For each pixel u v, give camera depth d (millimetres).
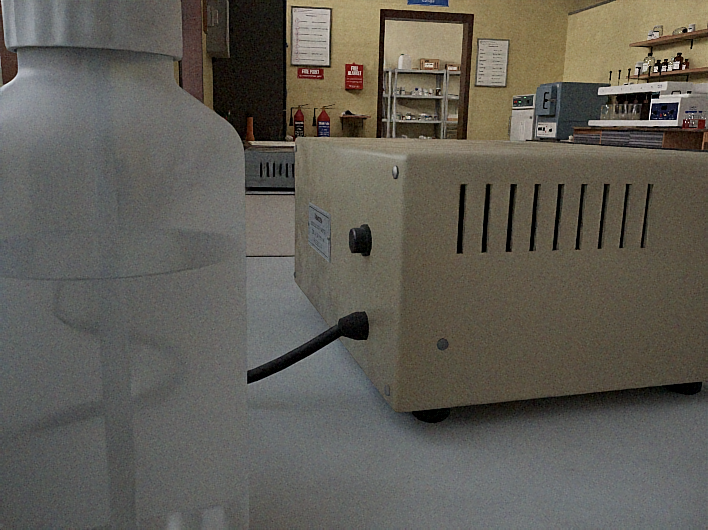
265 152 1200
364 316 299
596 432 284
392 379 267
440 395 271
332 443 269
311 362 358
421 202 250
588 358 288
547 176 263
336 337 298
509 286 269
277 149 1276
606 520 220
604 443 274
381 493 233
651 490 239
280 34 3939
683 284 293
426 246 255
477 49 7590
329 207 364
